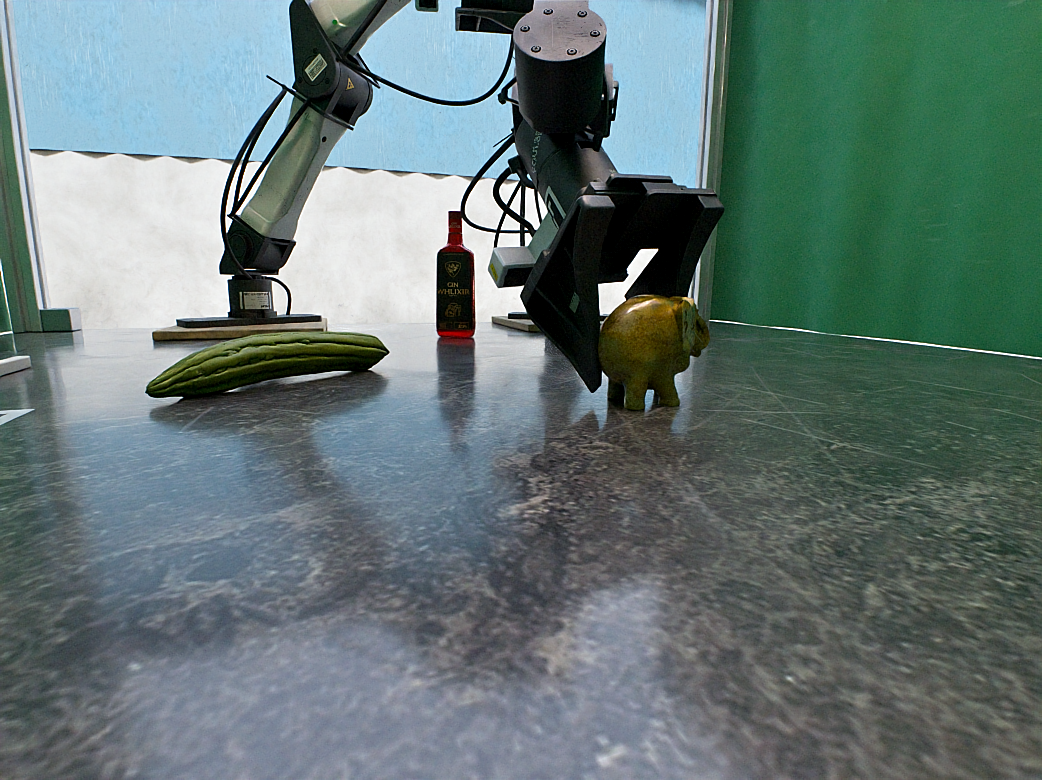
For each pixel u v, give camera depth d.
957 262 0.694
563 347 0.346
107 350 0.554
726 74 1.055
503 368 0.465
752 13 1.017
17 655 0.100
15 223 0.711
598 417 0.298
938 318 0.726
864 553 0.147
